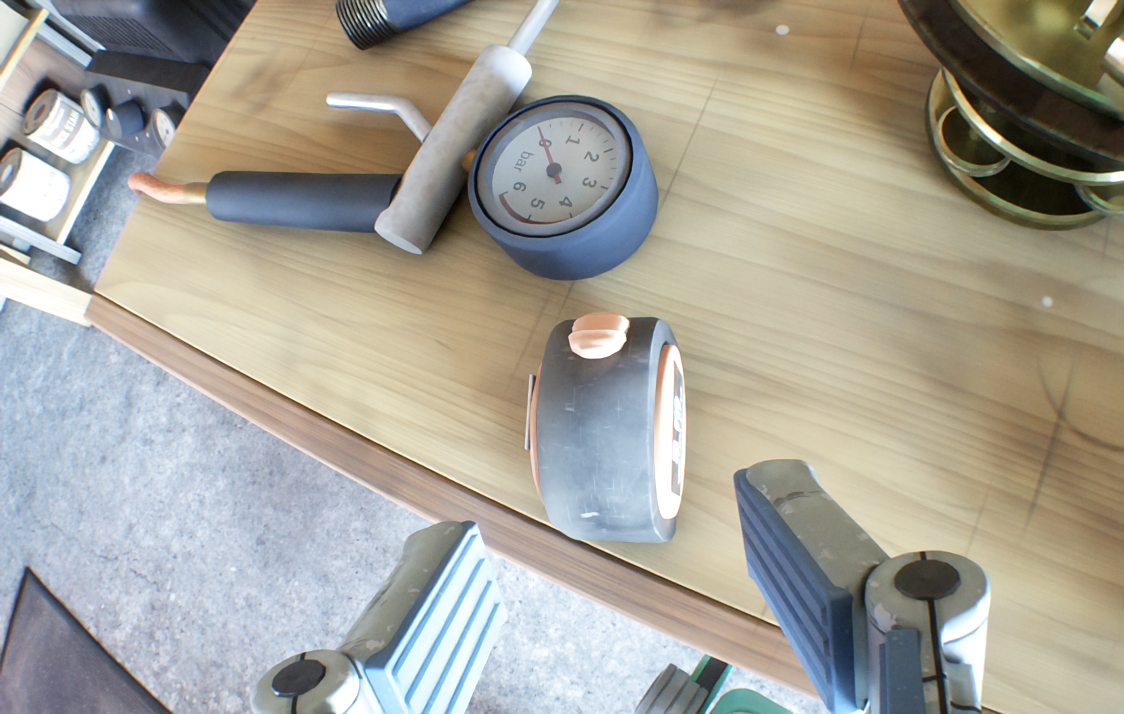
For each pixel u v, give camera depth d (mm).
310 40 355
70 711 1398
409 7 305
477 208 244
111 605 1433
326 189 282
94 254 1775
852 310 229
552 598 1127
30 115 1648
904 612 66
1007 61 140
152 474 1481
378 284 293
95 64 701
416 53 324
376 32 315
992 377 207
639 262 258
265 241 322
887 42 249
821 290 234
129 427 1544
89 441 1586
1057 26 132
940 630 63
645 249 259
